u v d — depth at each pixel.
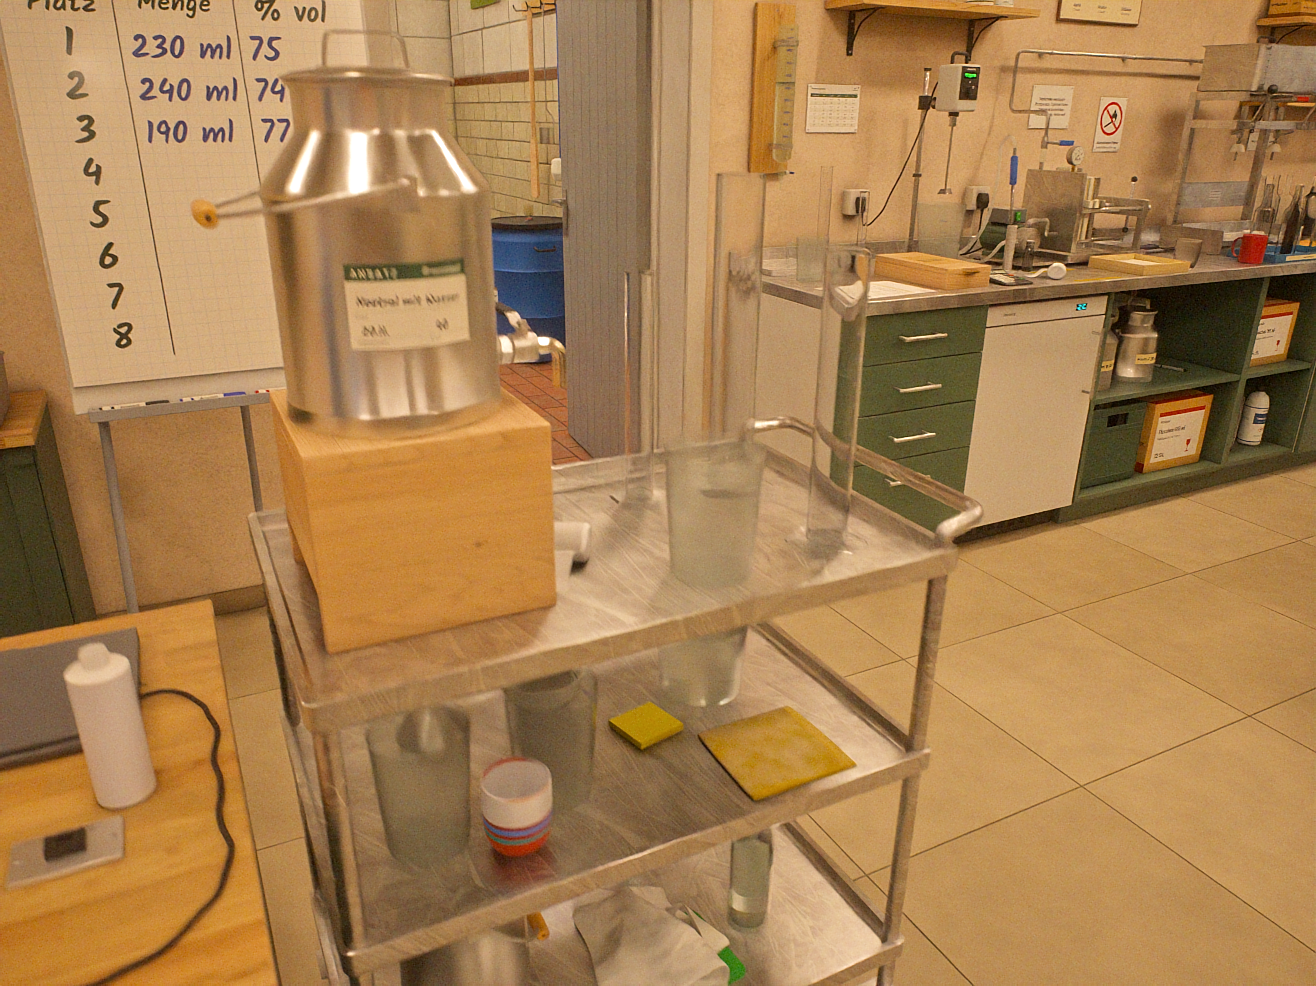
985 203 3.543
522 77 6.077
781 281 2.971
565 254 4.107
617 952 1.395
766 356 3.043
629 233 3.370
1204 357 3.770
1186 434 3.718
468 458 0.982
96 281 1.974
